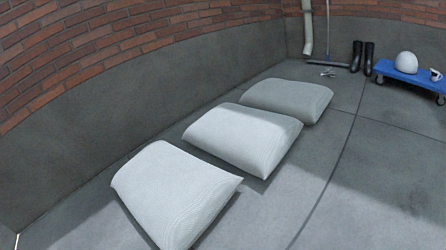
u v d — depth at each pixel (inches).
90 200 29.01
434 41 29.95
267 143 26.74
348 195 20.41
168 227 17.37
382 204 17.06
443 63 30.20
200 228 19.17
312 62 69.81
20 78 18.59
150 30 36.43
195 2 41.99
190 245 18.26
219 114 36.68
